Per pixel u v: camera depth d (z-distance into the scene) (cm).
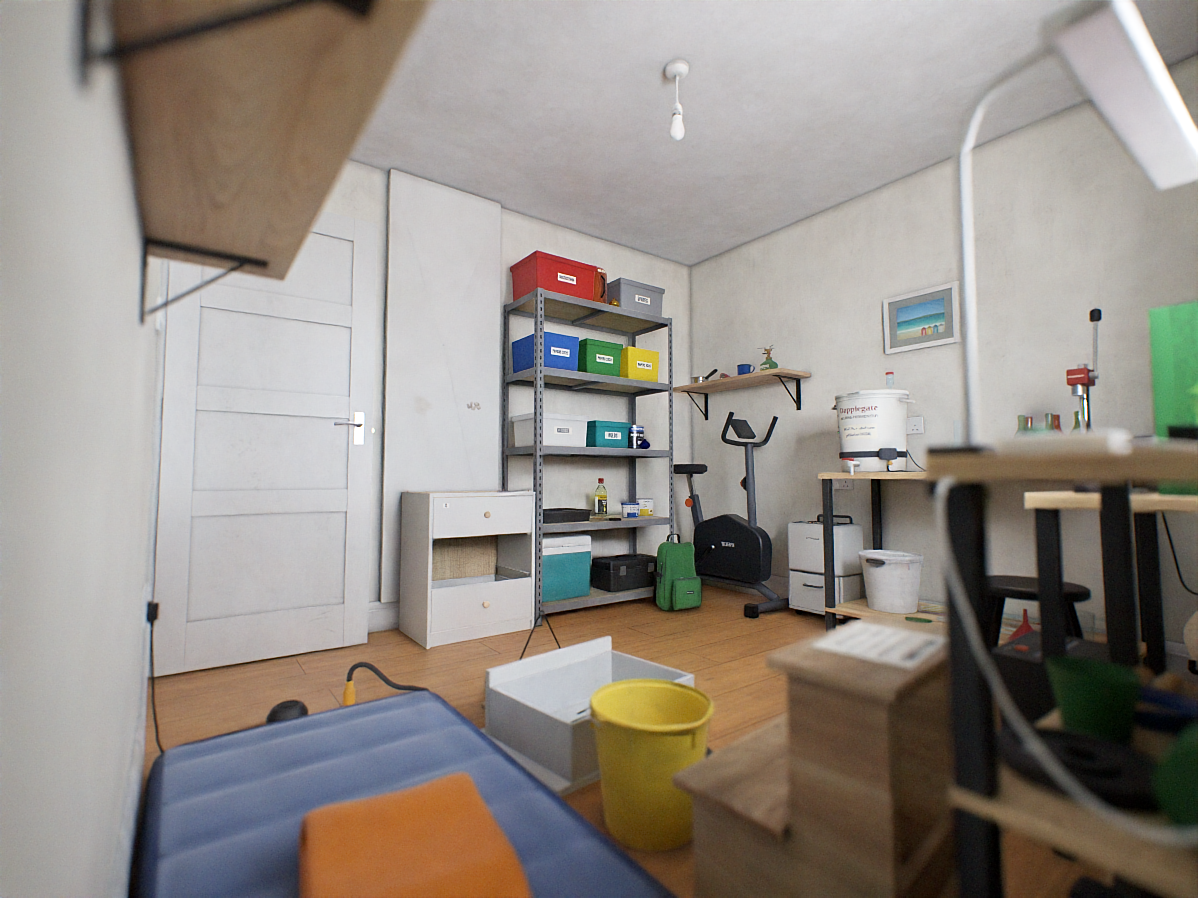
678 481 417.4
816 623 300.6
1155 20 203.5
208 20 40.8
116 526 72.2
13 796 29.2
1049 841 57.9
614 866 98.2
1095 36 59.1
